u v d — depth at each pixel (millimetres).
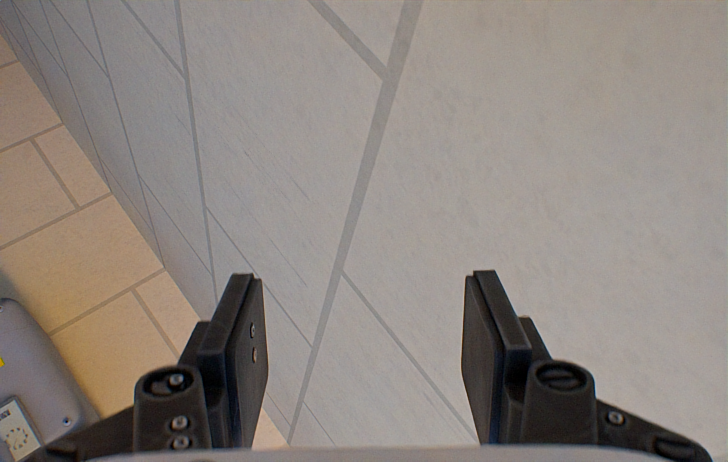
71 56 879
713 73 166
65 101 1151
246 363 139
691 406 238
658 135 189
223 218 661
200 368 126
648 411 260
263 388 161
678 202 195
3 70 1387
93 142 1133
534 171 241
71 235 1234
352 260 434
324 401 719
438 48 249
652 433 113
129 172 987
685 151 184
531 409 111
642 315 234
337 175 383
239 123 474
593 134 209
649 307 229
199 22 435
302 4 314
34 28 1010
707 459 107
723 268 195
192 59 485
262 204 531
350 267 444
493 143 252
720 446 236
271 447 1108
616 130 200
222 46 424
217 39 425
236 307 142
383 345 471
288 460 89
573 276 254
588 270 245
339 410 684
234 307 142
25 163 1291
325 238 454
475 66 237
